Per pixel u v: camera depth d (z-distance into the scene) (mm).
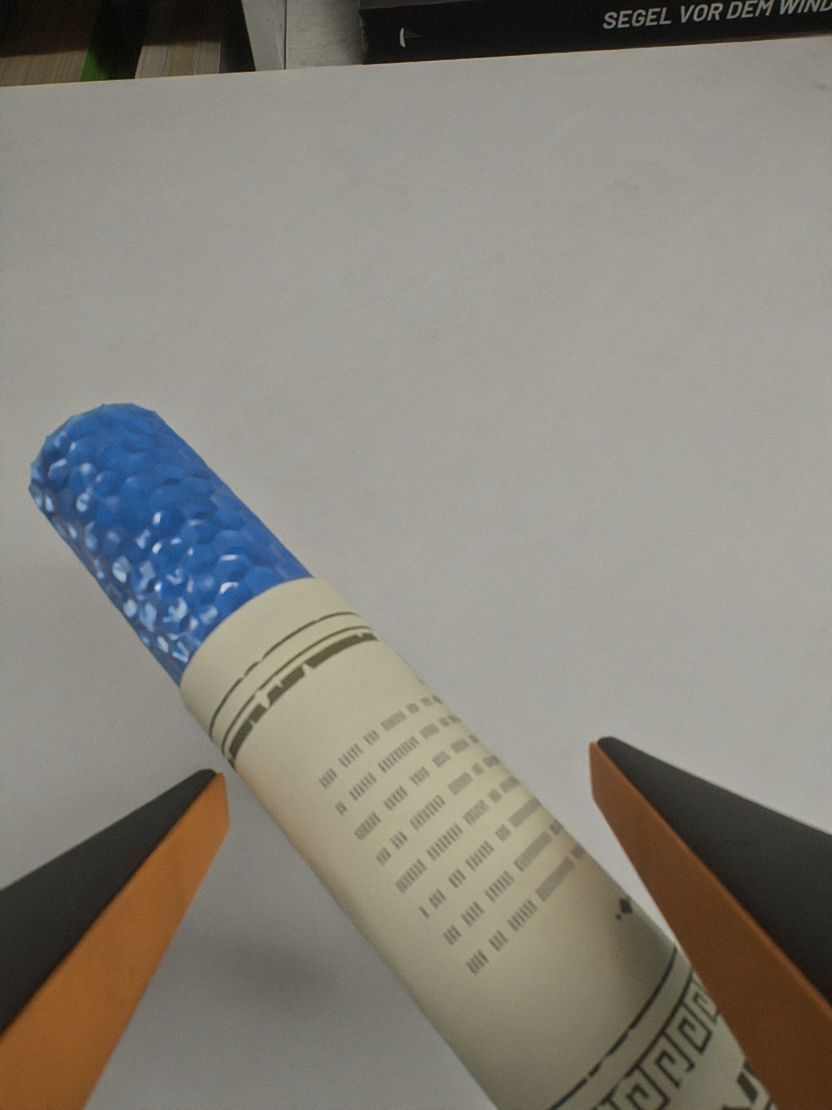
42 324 298
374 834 89
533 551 237
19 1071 53
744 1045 61
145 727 212
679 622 222
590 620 224
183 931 186
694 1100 74
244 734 99
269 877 191
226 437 265
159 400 275
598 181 331
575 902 85
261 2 447
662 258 304
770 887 63
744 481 247
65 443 122
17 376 284
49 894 73
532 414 265
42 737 212
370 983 178
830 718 206
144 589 111
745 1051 61
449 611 227
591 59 382
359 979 179
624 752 102
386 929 88
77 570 240
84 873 77
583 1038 77
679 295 292
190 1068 171
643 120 353
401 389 273
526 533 240
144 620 111
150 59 505
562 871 88
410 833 88
